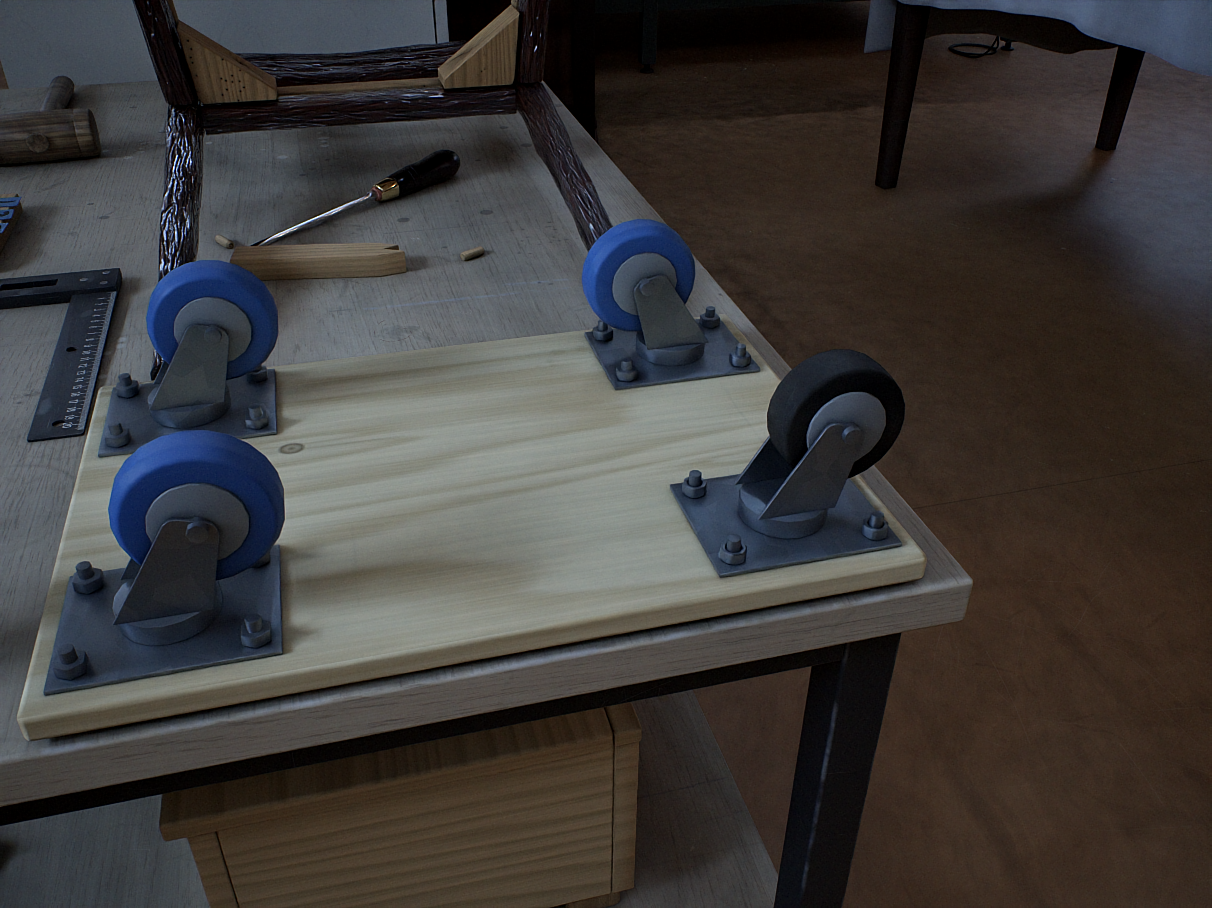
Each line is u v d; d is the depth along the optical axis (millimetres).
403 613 515
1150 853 1068
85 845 895
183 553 476
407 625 508
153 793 528
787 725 1206
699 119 3200
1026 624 1348
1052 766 1159
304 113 1003
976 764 1161
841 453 546
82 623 504
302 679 488
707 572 542
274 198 1052
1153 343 1995
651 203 2601
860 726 649
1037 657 1299
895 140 2627
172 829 658
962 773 1151
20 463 659
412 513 583
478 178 1104
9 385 740
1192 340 2006
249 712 490
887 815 1104
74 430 687
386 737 549
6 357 774
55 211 1019
